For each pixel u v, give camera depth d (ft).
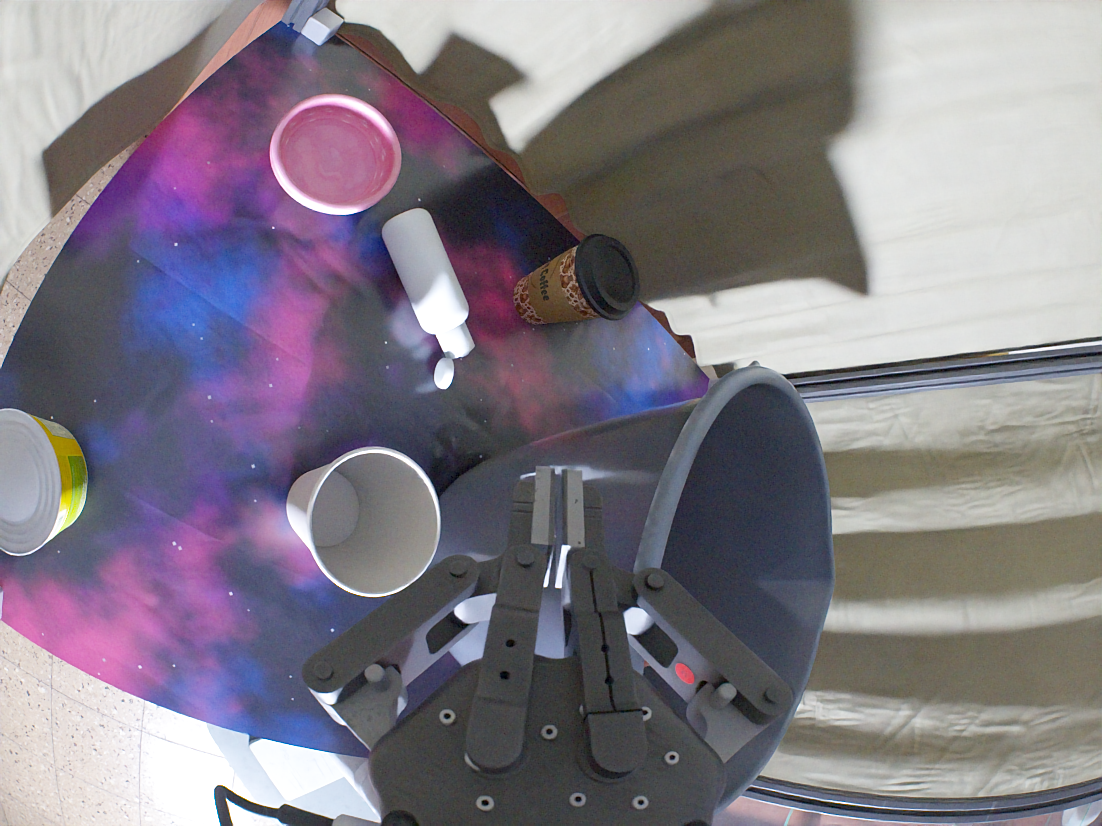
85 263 0.725
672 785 0.283
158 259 0.879
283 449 1.117
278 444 1.108
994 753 0.917
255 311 1.077
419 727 0.309
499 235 1.664
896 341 1.895
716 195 1.622
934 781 1.051
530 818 0.258
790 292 1.898
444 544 1.157
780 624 1.291
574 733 0.319
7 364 0.561
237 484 1.021
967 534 1.520
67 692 1.605
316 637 1.112
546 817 0.260
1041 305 1.231
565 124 1.530
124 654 0.723
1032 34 0.423
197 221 0.950
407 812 0.252
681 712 1.206
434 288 1.300
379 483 1.121
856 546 1.901
